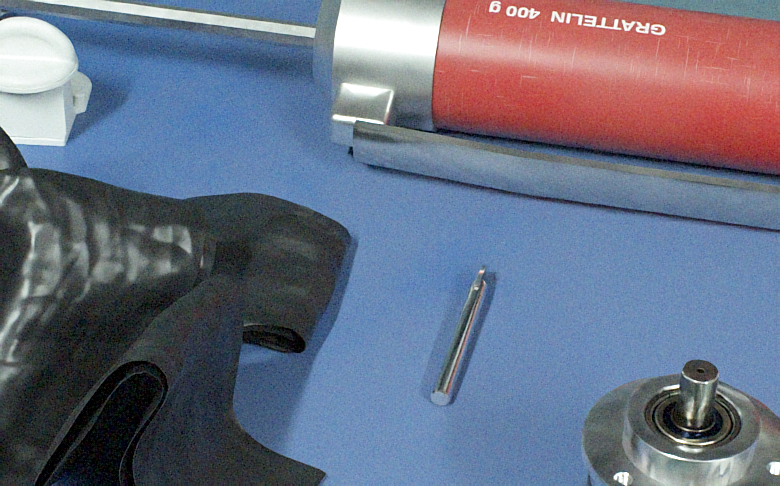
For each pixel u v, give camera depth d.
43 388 0.563
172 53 0.763
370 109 0.682
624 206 0.671
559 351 0.615
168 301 0.589
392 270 0.649
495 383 0.602
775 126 0.667
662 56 0.671
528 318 0.629
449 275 0.647
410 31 0.681
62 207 0.569
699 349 0.618
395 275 0.646
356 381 0.601
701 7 0.793
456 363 0.599
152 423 0.518
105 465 0.566
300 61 0.761
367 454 0.573
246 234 0.636
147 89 0.740
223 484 0.551
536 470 0.569
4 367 0.555
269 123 0.723
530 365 0.609
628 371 0.608
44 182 0.570
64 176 0.576
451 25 0.682
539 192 0.674
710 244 0.666
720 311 0.635
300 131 0.719
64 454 0.516
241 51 0.766
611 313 0.632
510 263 0.654
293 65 0.758
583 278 0.648
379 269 0.649
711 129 0.673
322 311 0.615
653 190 0.661
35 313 0.560
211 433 0.558
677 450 0.495
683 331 0.626
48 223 0.566
